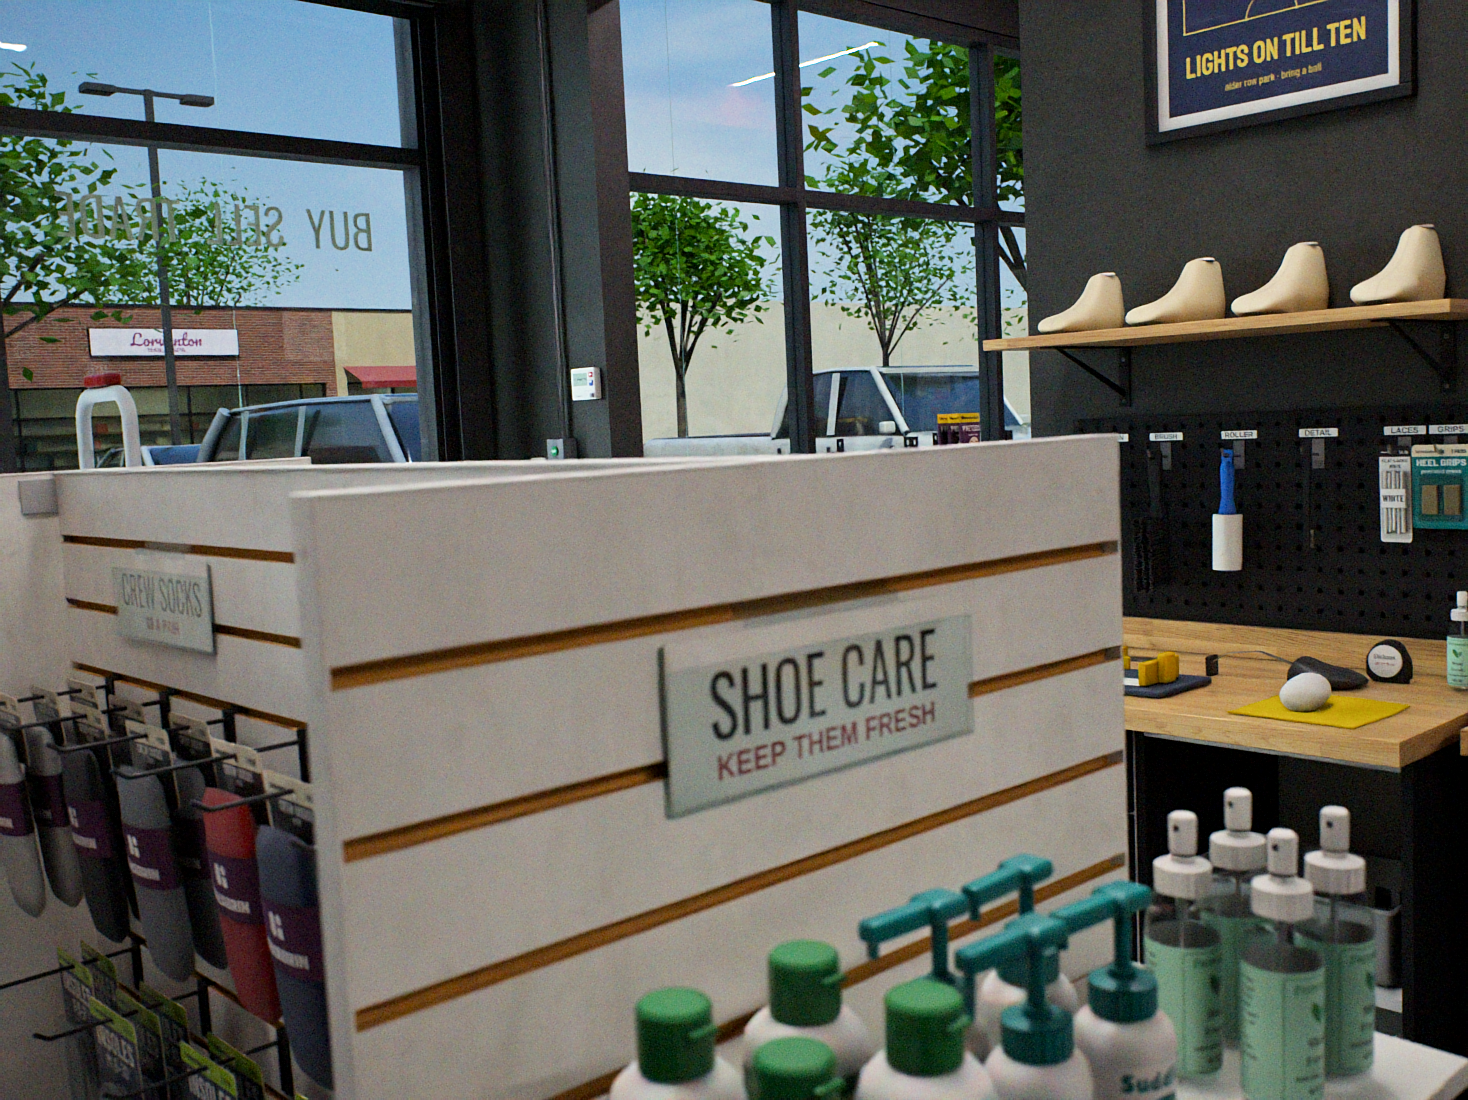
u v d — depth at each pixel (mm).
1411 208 2449
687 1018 581
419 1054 656
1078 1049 698
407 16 4284
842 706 833
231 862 1222
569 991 712
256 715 1390
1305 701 2213
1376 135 2480
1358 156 2506
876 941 663
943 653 894
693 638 753
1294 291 2436
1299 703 2218
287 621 1292
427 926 656
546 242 4255
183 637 1459
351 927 630
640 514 732
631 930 746
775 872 825
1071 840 1004
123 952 1647
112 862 1447
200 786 1344
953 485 902
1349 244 2532
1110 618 1028
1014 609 950
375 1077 641
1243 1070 818
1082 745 1009
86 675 1698
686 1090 580
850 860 849
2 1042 1696
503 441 4520
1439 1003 2147
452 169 4262
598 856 722
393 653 640
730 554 776
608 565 720
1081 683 1006
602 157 4069
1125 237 2853
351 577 625
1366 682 2388
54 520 1715
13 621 1688
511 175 4351
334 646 620
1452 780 2151
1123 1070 682
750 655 781
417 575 647
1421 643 2476
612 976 731
